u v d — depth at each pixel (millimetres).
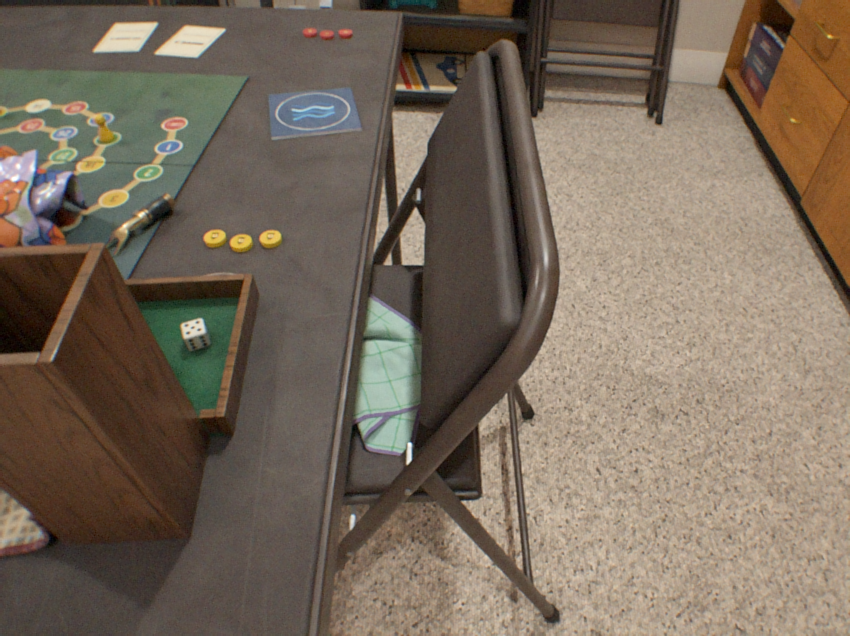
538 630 985
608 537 1104
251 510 362
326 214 554
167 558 337
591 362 1380
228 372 399
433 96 2003
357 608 983
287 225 539
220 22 814
